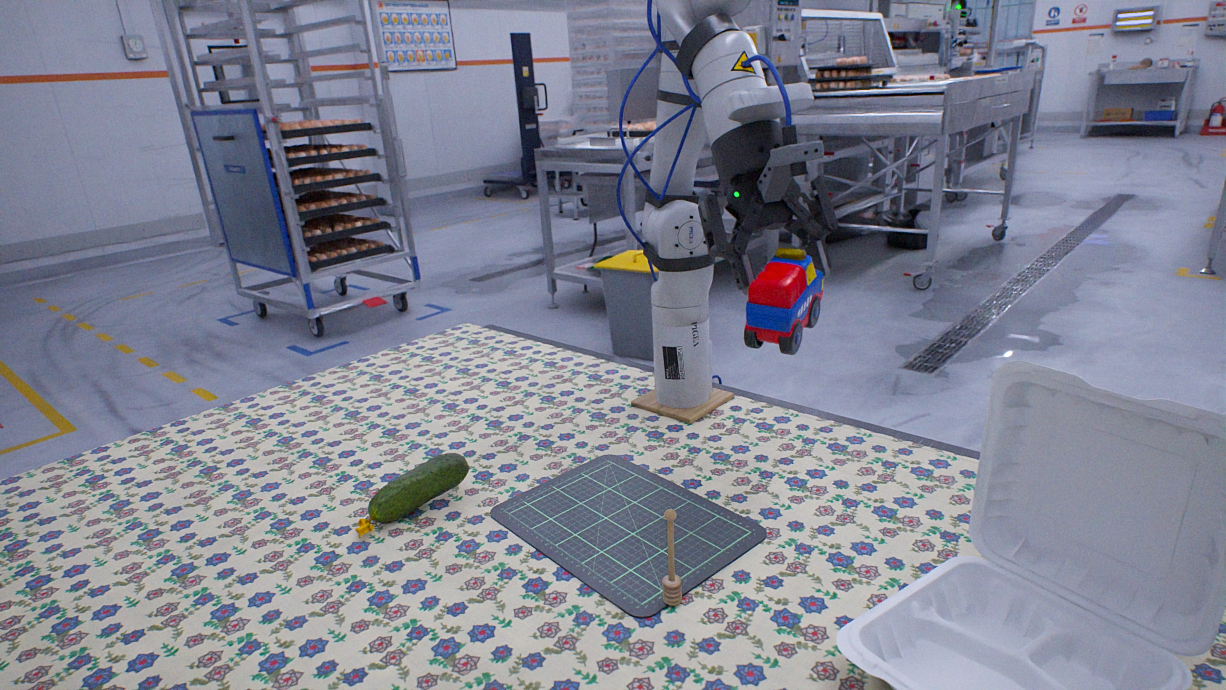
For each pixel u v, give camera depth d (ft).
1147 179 23.381
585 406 4.110
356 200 13.280
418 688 2.246
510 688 2.224
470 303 14.754
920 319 12.196
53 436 9.904
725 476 3.309
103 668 2.410
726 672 2.231
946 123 12.231
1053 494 2.304
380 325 13.730
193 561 2.944
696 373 3.878
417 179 26.910
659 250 3.620
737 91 2.266
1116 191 21.788
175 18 20.566
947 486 3.121
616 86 14.492
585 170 12.425
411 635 2.467
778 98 2.285
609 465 3.449
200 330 14.141
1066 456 2.242
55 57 18.478
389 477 3.489
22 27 17.894
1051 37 36.432
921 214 20.360
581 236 20.385
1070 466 2.239
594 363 4.723
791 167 2.246
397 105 25.746
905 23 18.159
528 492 3.266
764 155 2.383
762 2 12.935
